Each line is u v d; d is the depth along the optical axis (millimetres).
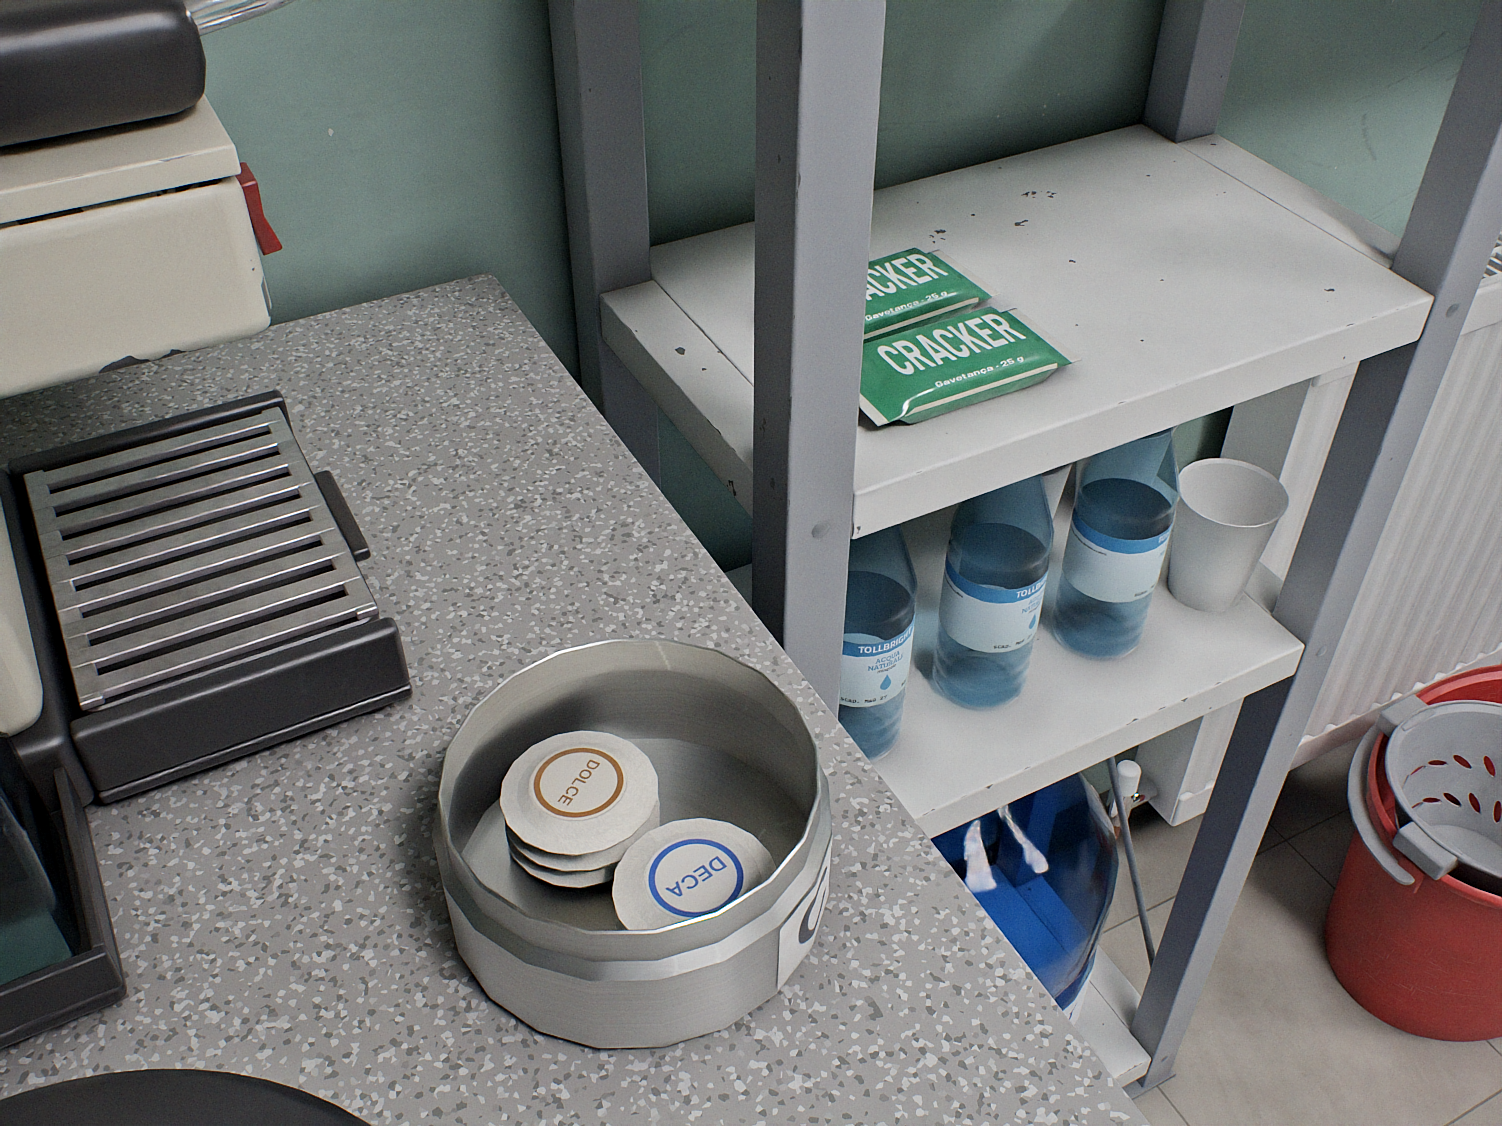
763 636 584
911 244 849
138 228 393
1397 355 847
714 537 1039
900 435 705
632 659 502
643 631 586
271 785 523
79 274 393
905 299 763
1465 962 1345
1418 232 807
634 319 784
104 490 580
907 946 474
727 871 459
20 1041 446
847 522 679
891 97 880
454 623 588
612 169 762
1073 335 775
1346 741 1570
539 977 423
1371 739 1430
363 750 536
